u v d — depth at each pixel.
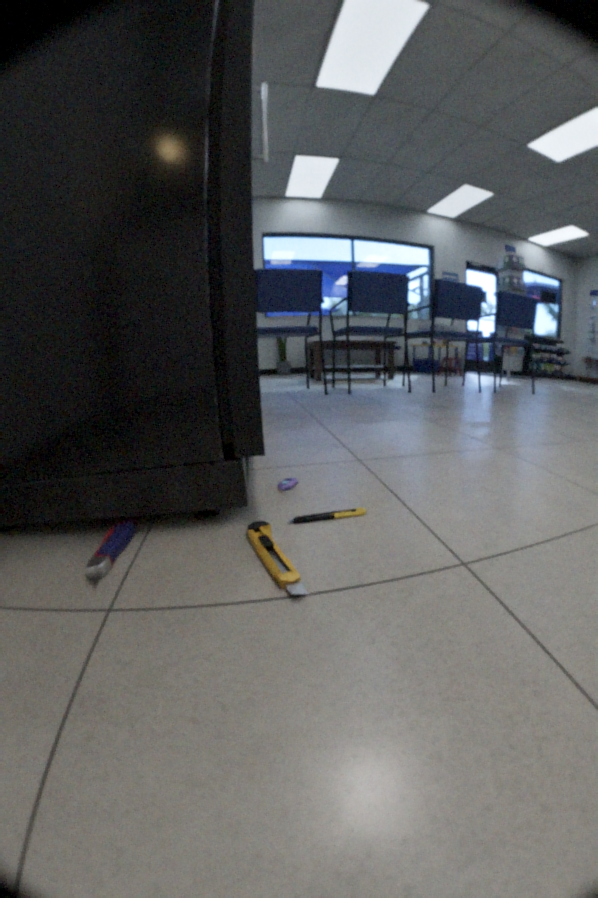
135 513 0.484
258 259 4.318
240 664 0.267
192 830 0.127
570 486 0.603
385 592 0.358
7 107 0.191
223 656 0.275
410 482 0.668
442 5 0.693
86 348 0.387
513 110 1.623
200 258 0.379
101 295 0.366
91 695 0.215
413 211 4.382
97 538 0.475
